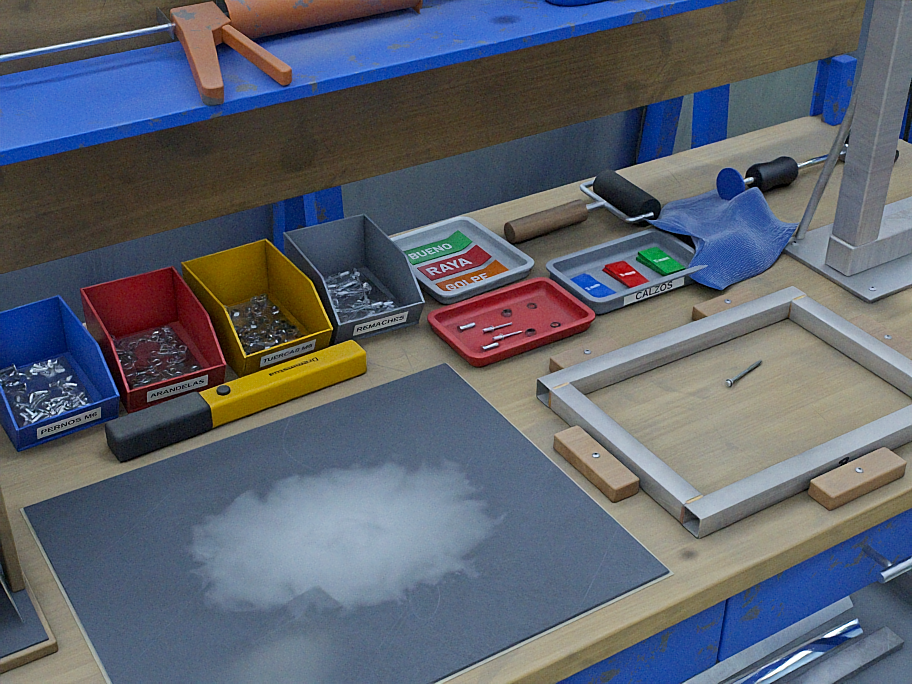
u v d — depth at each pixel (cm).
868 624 200.6
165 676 102.8
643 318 148.4
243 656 104.6
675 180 178.3
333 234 152.9
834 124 193.7
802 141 189.1
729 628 123.4
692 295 152.7
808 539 117.4
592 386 135.6
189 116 120.0
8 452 127.4
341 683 102.2
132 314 143.6
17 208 134.0
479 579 112.1
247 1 130.0
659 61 172.2
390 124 153.9
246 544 115.7
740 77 181.8
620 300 149.0
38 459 126.5
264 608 109.1
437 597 110.2
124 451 125.2
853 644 195.1
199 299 142.1
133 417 126.9
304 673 103.1
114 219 140.5
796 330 146.4
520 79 161.1
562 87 165.4
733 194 171.3
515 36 135.9
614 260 158.8
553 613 108.7
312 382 135.0
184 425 127.8
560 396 131.3
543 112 165.7
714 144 188.2
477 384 137.3
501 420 131.3
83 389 134.8
